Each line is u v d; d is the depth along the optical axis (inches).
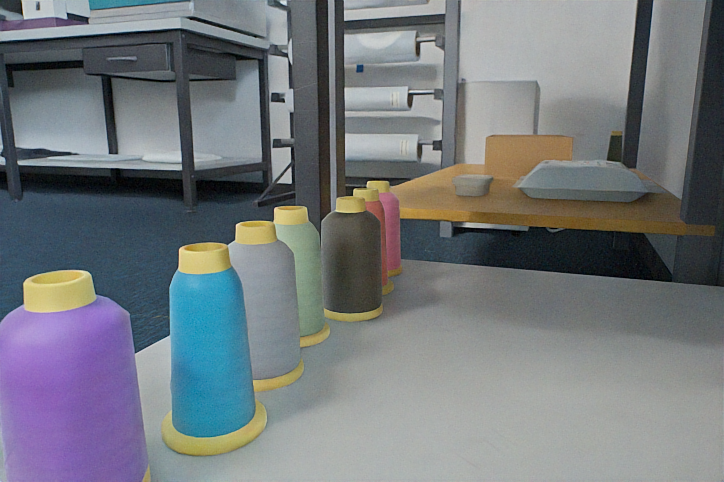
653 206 34.71
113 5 93.64
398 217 25.95
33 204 104.57
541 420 13.34
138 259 61.86
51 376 9.00
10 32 98.44
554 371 15.99
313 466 11.56
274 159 118.27
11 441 9.33
